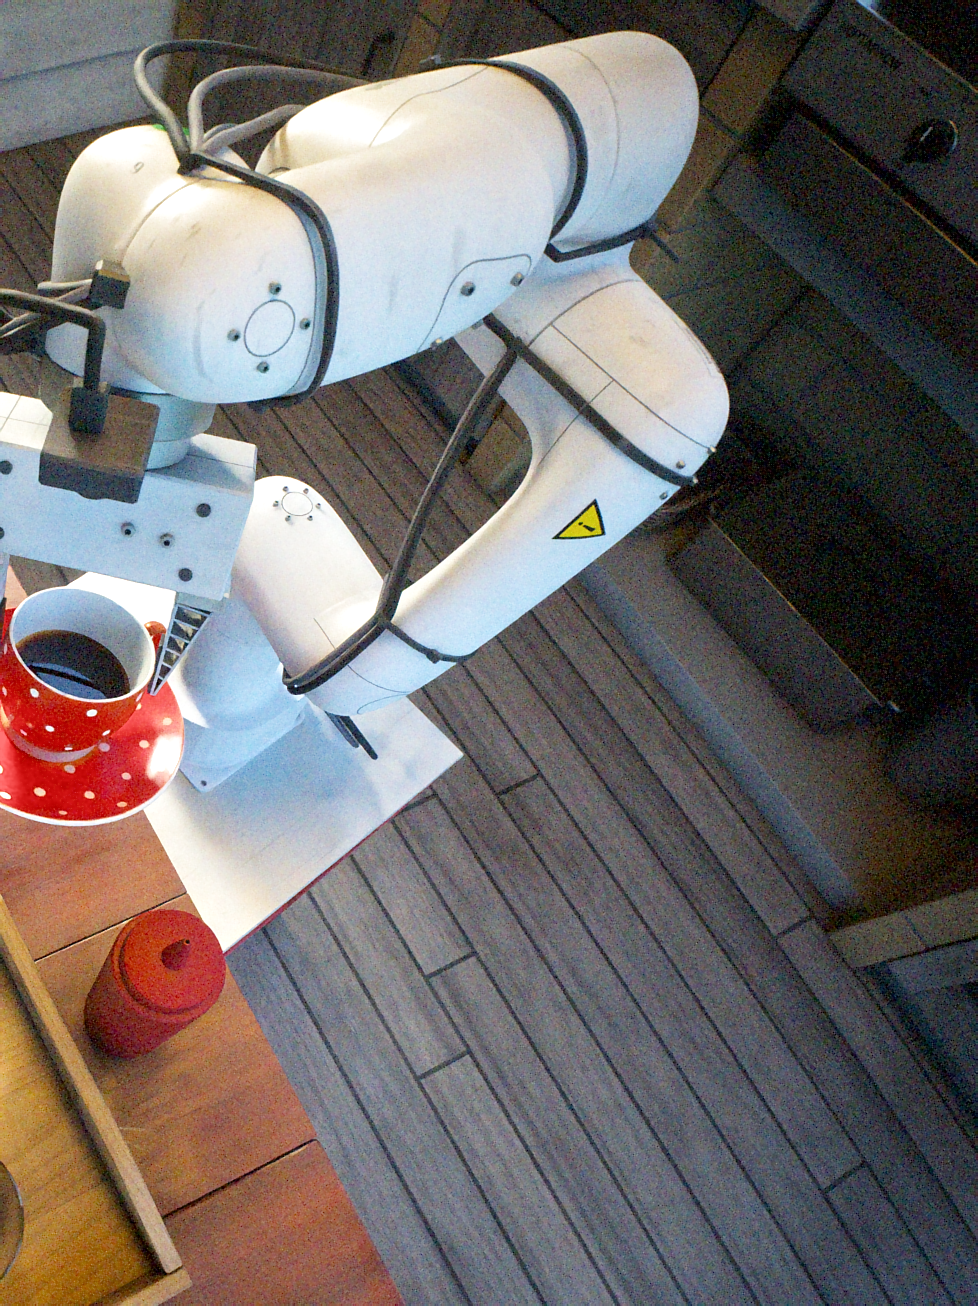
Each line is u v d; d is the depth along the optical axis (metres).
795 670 1.406
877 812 1.363
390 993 1.310
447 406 1.739
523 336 0.427
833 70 0.902
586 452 0.411
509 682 1.521
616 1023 1.291
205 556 0.405
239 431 1.740
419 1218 1.188
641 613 1.510
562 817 1.422
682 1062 1.268
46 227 1.982
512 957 1.331
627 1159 1.215
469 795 1.436
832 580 1.384
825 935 1.343
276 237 0.283
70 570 1.605
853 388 1.470
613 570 1.546
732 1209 1.186
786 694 1.437
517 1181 1.206
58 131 2.109
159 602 0.875
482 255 0.305
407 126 0.306
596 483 0.412
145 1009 0.420
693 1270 1.156
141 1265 0.511
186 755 0.793
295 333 0.303
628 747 1.473
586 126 0.337
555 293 0.415
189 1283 0.476
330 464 1.709
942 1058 1.256
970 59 0.815
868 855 1.334
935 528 1.430
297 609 0.556
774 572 1.388
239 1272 0.517
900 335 0.979
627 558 1.557
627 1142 1.224
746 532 1.420
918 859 1.331
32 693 0.463
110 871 0.615
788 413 1.594
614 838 1.408
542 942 1.340
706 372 0.388
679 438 0.393
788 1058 1.268
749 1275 1.152
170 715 0.540
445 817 1.421
